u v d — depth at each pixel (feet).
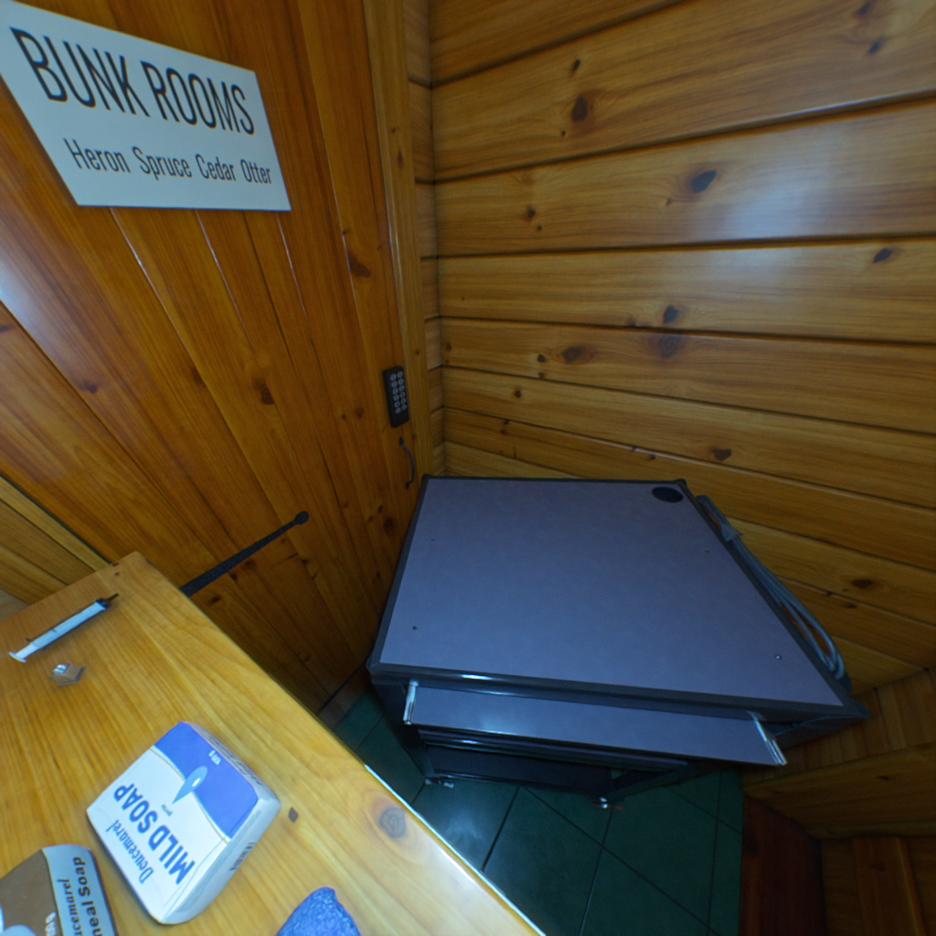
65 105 1.088
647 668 1.467
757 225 1.737
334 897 0.529
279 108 1.538
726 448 2.409
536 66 1.838
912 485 1.987
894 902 2.613
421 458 3.636
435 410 3.619
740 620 1.620
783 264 1.766
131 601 1.107
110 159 1.202
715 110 1.603
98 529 1.614
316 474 2.556
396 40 1.817
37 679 0.912
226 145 1.428
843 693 1.334
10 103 1.026
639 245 2.035
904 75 1.317
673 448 2.609
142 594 1.128
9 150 1.054
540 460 3.382
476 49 1.928
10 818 0.683
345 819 0.655
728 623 1.611
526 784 3.429
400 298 2.537
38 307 1.217
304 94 1.591
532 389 2.975
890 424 1.891
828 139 1.486
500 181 2.225
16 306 1.178
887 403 1.850
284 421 2.171
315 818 0.658
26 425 1.304
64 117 1.095
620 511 2.297
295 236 1.798
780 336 1.936
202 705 0.836
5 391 1.232
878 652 2.664
